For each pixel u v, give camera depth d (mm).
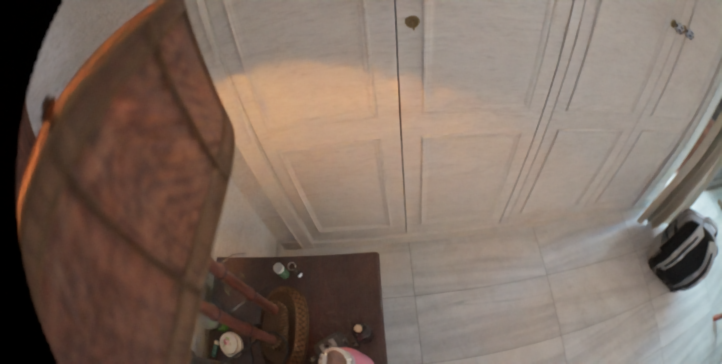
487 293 1234
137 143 151
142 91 150
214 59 560
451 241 1387
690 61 630
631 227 1387
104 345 85
